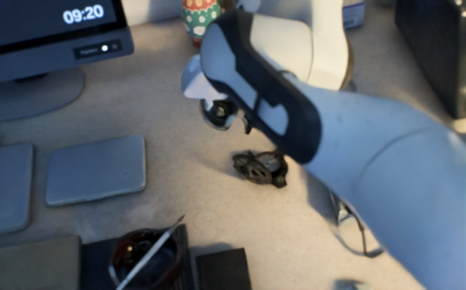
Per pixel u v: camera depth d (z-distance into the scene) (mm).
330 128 496
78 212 994
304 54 647
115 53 1125
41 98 1200
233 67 609
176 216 963
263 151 1036
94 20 1073
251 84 573
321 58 654
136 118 1135
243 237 919
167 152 1064
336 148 493
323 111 503
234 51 606
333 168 499
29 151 1091
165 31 1319
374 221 450
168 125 1111
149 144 1083
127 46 1119
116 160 1047
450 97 1000
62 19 1063
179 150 1063
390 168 442
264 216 941
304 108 507
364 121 484
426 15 1030
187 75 837
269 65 568
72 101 1194
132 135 1086
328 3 664
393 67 1144
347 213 888
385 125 473
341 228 908
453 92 984
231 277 846
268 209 950
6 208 1002
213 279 848
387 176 441
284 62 640
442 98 1036
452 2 908
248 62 583
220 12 1215
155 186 1012
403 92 1093
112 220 974
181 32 1308
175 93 1170
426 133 453
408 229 414
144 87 1195
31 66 1116
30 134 1143
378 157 457
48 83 1231
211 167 1026
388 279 838
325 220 921
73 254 911
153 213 973
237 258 867
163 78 1207
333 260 871
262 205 957
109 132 1118
